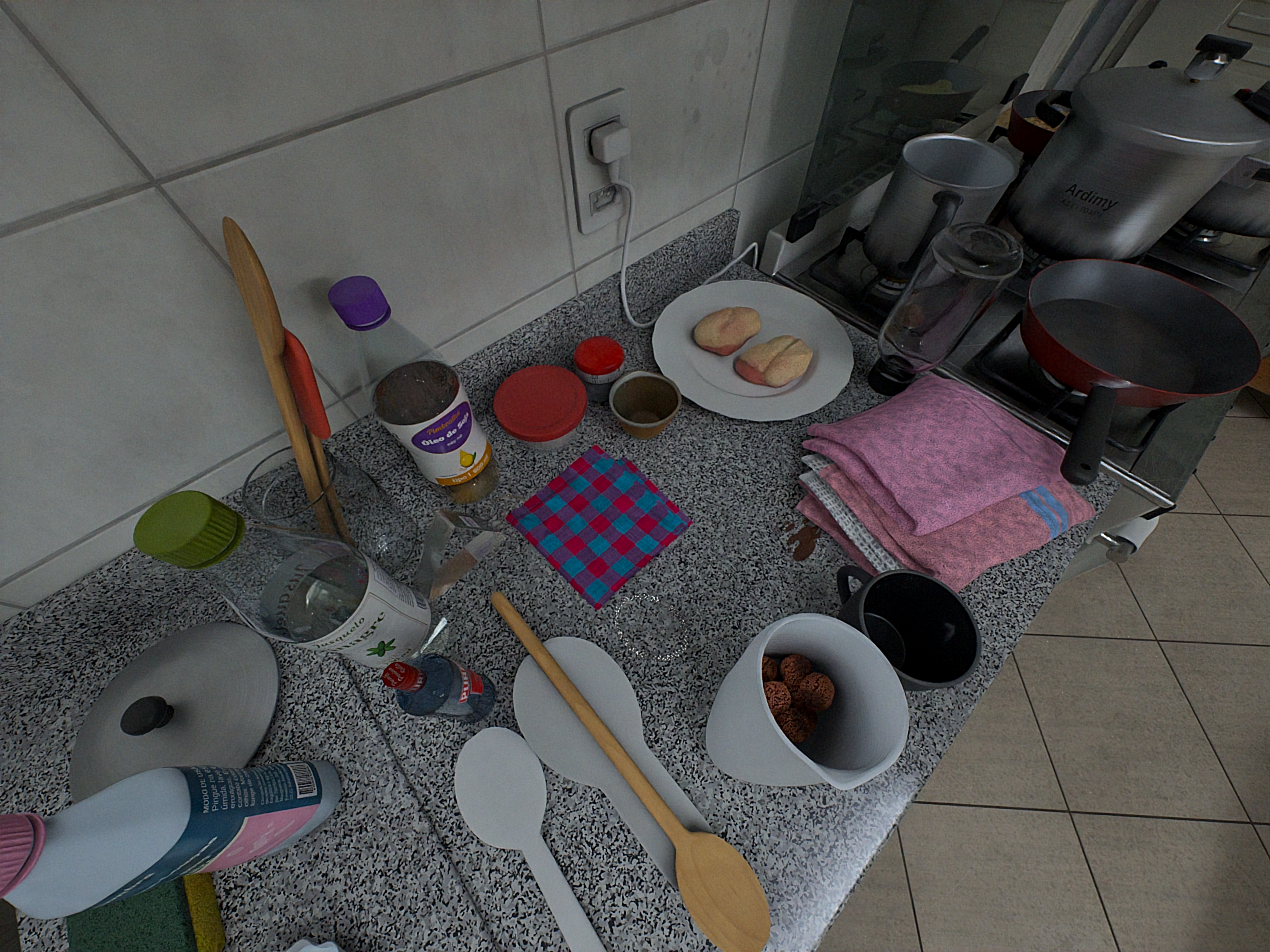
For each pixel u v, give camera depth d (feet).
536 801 1.170
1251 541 4.649
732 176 2.063
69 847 0.669
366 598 0.966
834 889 1.093
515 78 1.217
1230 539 4.663
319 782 1.129
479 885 1.106
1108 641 4.174
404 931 1.066
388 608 1.059
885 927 3.217
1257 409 5.509
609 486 1.654
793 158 2.288
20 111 0.755
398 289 1.369
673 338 1.970
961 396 1.653
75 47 0.751
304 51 0.927
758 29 1.643
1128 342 1.901
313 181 1.070
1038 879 3.336
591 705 1.289
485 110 1.218
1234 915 3.223
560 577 1.499
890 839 3.466
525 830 1.139
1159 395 1.604
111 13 0.753
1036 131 2.594
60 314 0.933
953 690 1.310
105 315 0.979
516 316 1.741
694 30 1.477
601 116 1.424
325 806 1.136
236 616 1.448
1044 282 1.971
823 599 1.449
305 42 0.920
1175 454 1.786
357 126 1.060
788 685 1.140
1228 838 3.441
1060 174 2.063
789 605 1.441
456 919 1.056
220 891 1.107
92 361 1.012
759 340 2.010
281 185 1.036
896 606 1.345
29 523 1.125
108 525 1.248
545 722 1.245
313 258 1.170
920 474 1.469
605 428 1.809
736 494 1.648
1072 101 1.982
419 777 1.221
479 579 1.499
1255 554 4.578
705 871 1.063
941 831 3.487
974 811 3.547
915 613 1.306
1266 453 5.187
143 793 0.758
